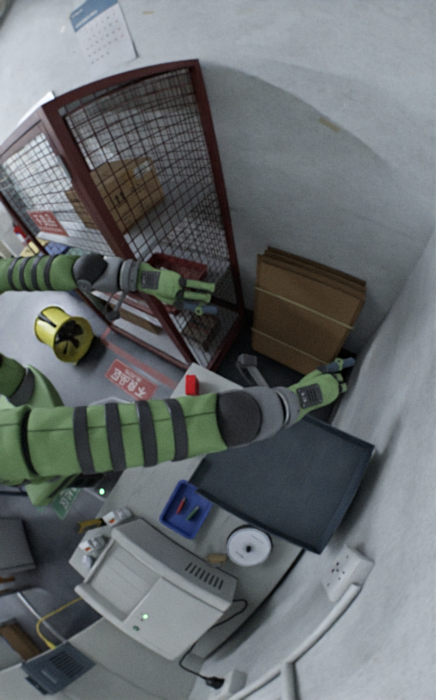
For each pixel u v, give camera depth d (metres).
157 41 0.342
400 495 0.290
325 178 0.635
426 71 0.147
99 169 0.735
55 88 0.562
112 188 0.628
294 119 0.502
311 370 1.407
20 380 0.724
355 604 0.181
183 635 0.297
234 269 1.274
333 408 1.359
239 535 0.532
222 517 0.592
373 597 0.164
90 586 0.406
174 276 0.423
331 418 1.272
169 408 0.259
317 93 0.389
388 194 0.546
